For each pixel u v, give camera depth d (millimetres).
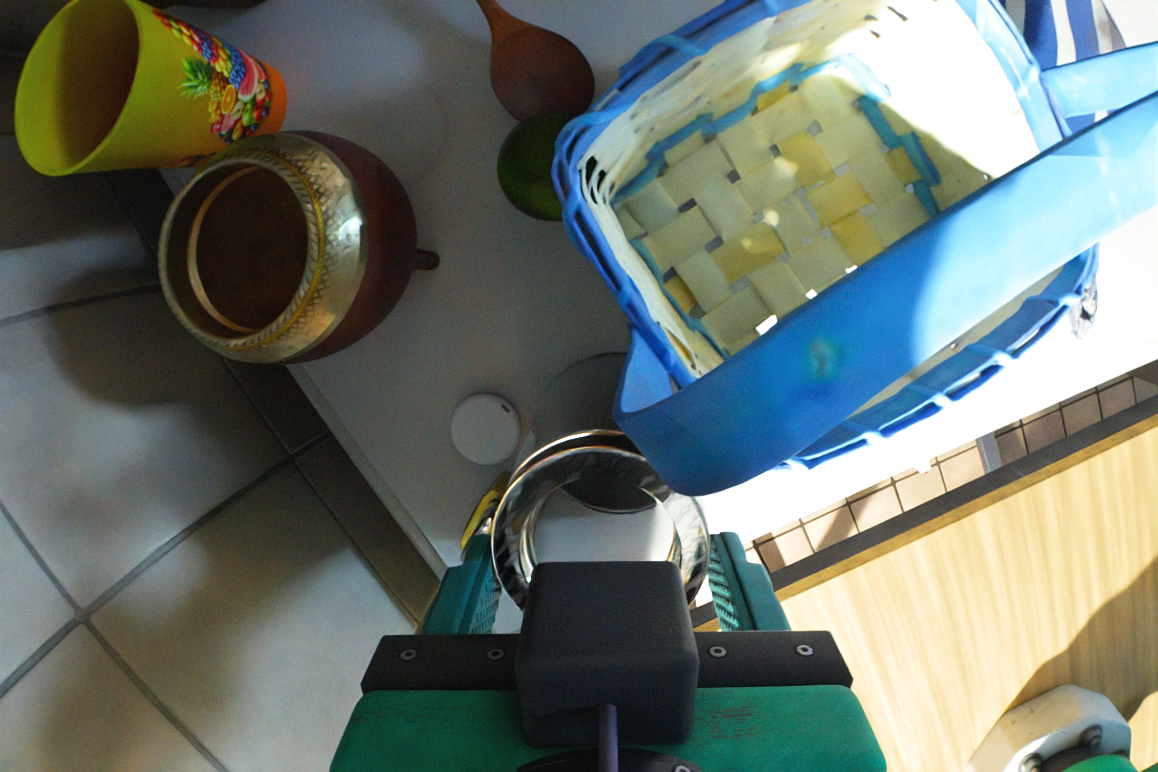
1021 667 465
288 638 316
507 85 218
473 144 241
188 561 268
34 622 179
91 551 214
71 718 183
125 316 260
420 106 229
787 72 194
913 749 519
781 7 129
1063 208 72
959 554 414
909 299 82
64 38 110
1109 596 422
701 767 111
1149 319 254
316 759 302
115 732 200
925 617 444
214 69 158
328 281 180
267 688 289
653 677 105
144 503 250
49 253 210
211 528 289
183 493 276
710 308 283
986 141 174
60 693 182
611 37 209
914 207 243
